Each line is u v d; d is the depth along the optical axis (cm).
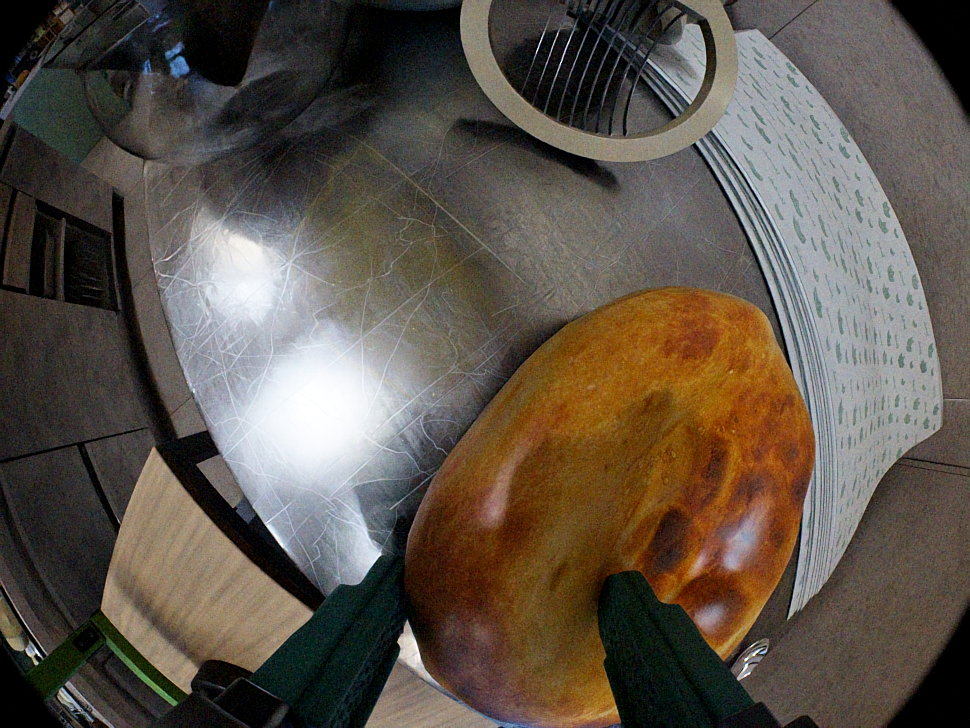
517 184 11.3
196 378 9.4
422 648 7.0
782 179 12.9
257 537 23.3
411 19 10.7
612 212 11.9
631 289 11.9
